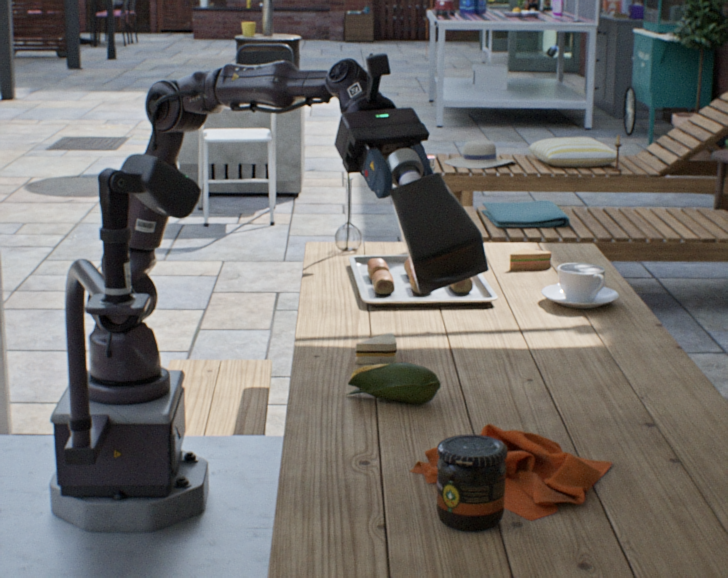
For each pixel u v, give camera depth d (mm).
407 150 1468
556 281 2771
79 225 6840
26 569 1728
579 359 2246
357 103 1523
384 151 1507
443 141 9944
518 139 10104
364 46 19384
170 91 1733
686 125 7078
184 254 6227
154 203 1371
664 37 9412
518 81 12149
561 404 2023
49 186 7935
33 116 11180
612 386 2108
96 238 6541
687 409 2005
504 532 1575
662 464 1788
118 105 11976
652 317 2507
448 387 2096
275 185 7625
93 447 1695
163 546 1804
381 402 2023
